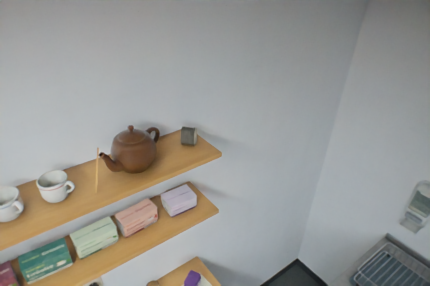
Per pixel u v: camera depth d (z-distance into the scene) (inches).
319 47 60.32
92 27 34.54
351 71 70.21
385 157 70.22
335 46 63.28
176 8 39.33
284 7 50.10
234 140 58.14
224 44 46.42
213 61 46.67
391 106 65.55
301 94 64.02
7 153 35.39
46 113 35.89
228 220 69.87
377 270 67.13
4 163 35.70
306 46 57.87
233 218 70.74
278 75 56.98
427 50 57.12
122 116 41.89
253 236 80.66
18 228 32.25
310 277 104.28
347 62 68.72
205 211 49.64
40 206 34.87
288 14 51.34
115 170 37.40
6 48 30.77
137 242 44.53
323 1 54.91
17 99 33.44
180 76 44.43
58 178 36.82
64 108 36.84
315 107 69.51
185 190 50.27
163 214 49.02
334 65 66.25
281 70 56.83
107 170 40.27
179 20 40.33
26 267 37.82
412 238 71.20
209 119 51.78
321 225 93.28
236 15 45.27
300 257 106.19
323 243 95.04
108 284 55.94
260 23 48.67
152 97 43.29
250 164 64.83
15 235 31.51
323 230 93.27
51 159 38.80
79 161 41.21
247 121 57.82
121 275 56.91
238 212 70.82
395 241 74.25
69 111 37.35
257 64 52.46
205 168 56.95
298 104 65.05
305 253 103.39
